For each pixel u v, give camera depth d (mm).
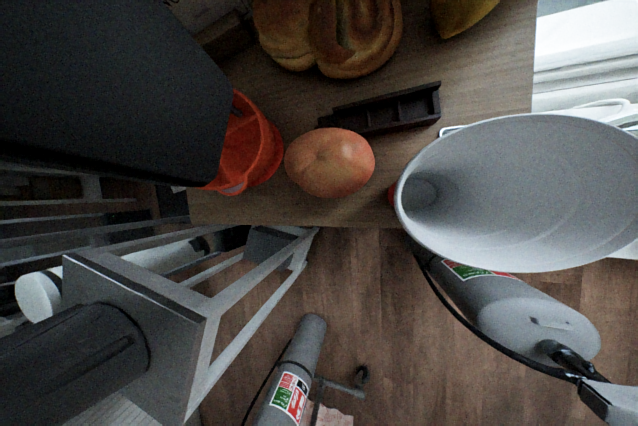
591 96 461
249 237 893
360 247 985
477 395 900
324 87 172
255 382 1345
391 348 1002
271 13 132
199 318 277
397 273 944
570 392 786
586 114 260
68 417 242
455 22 122
